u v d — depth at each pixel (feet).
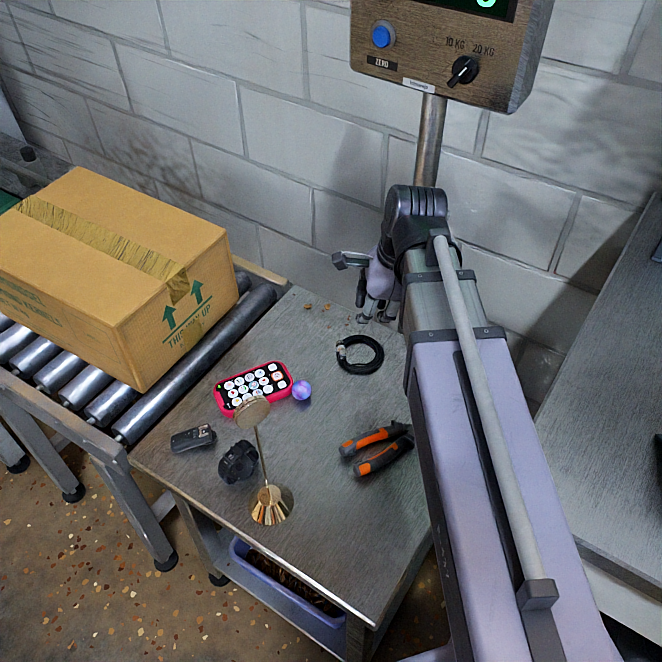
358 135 4.364
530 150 3.696
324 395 3.639
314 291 5.936
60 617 4.806
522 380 5.081
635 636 3.406
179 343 3.763
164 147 5.783
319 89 4.297
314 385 3.689
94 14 5.122
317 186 4.950
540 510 1.567
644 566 2.046
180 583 4.941
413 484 3.248
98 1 4.995
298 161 4.882
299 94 4.429
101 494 5.465
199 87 4.972
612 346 2.657
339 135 4.464
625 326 2.730
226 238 3.743
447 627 4.682
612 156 3.450
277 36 4.209
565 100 3.393
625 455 2.312
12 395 3.854
